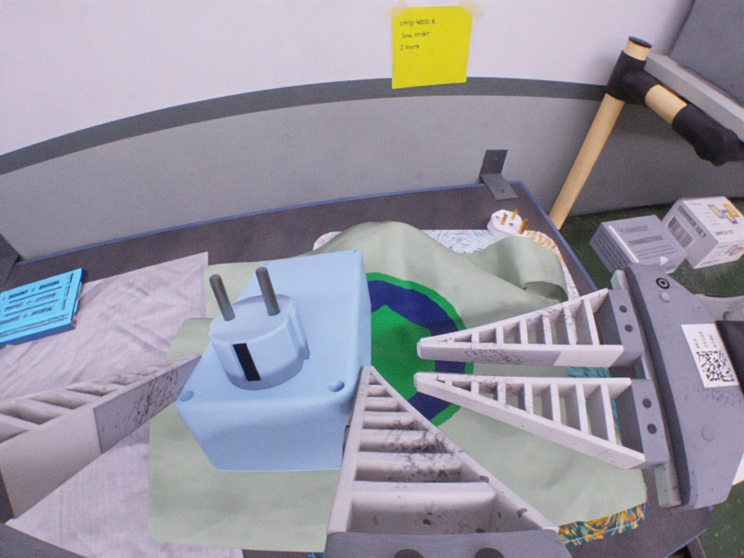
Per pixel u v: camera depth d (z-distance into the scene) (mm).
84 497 235
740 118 240
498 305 310
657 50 362
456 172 490
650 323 149
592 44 351
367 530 62
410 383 310
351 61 334
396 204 455
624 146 502
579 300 168
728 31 255
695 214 511
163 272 382
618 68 338
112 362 313
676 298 152
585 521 218
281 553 228
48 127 292
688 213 525
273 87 339
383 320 336
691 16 289
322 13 288
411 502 61
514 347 160
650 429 121
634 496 222
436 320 335
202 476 253
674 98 289
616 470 232
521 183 499
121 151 344
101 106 298
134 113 316
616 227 512
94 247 407
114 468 254
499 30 329
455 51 342
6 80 239
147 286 370
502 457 256
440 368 319
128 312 349
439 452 82
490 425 276
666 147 519
